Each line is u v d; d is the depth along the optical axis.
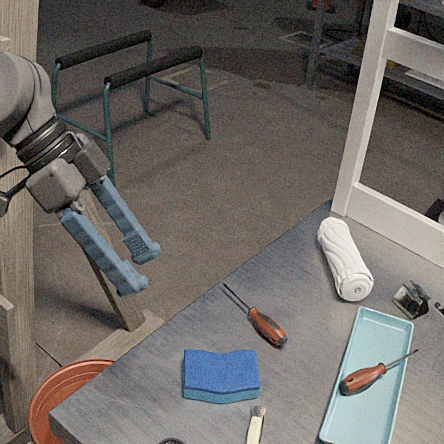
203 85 2.695
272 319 0.839
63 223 0.599
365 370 0.773
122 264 0.640
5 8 0.907
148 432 0.724
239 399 0.761
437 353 0.843
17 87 0.533
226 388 0.745
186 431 0.728
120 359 0.806
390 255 1.007
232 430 0.732
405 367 0.793
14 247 1.231
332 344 0.847
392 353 0.832
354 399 0.770
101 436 0.715
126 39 2.611
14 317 1.272
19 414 1.541
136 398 0.760
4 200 0.630
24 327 1.387
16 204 1.173
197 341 0.838
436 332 0.875
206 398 0.756
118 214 0.687
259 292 0.918
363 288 0.885
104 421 0.731
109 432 0.720
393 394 0.775
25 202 1.191
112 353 1.812
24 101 0.547
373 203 1.025
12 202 1.162
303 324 0.873
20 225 1.213
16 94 0.534
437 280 0.966
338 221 0.971
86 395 0.759
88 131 2.452
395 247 1.025
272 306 0.897
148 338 0.837
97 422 0.730
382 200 1.008
